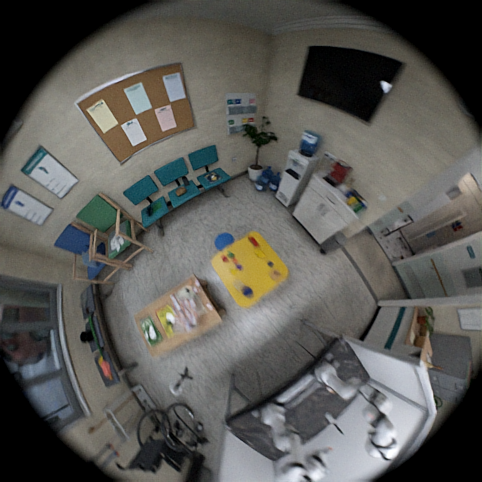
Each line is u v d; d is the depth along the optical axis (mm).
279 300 1423
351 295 1412
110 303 1238
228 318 1332
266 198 2043
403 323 667
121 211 1121
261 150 1920
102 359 578
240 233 1763
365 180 840
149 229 1780
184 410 725
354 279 1508
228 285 1014
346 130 666
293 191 1602
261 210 1933
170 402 754
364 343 427
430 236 1104
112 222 1092
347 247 1725
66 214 550
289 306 1392
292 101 822
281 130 1290
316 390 469
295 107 866
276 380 998
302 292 1458
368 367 436
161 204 1437
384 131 386
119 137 564
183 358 1083
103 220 962
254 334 1260
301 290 1469
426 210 771
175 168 1307
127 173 927
